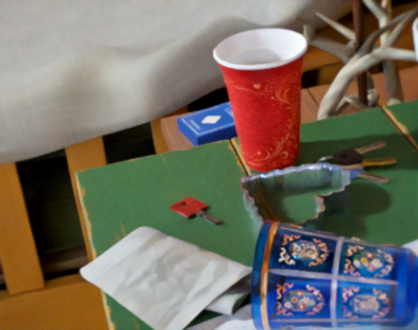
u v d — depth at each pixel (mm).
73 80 1468
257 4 1616
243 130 934
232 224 886
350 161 936
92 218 920
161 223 900
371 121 1008
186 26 1694
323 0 1454
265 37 950
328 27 1583
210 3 1729
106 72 1482
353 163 936
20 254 1620
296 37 932
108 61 1490
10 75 1539
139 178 970
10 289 1646
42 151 1447
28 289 1653
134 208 926
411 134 978
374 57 1201
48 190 1689
